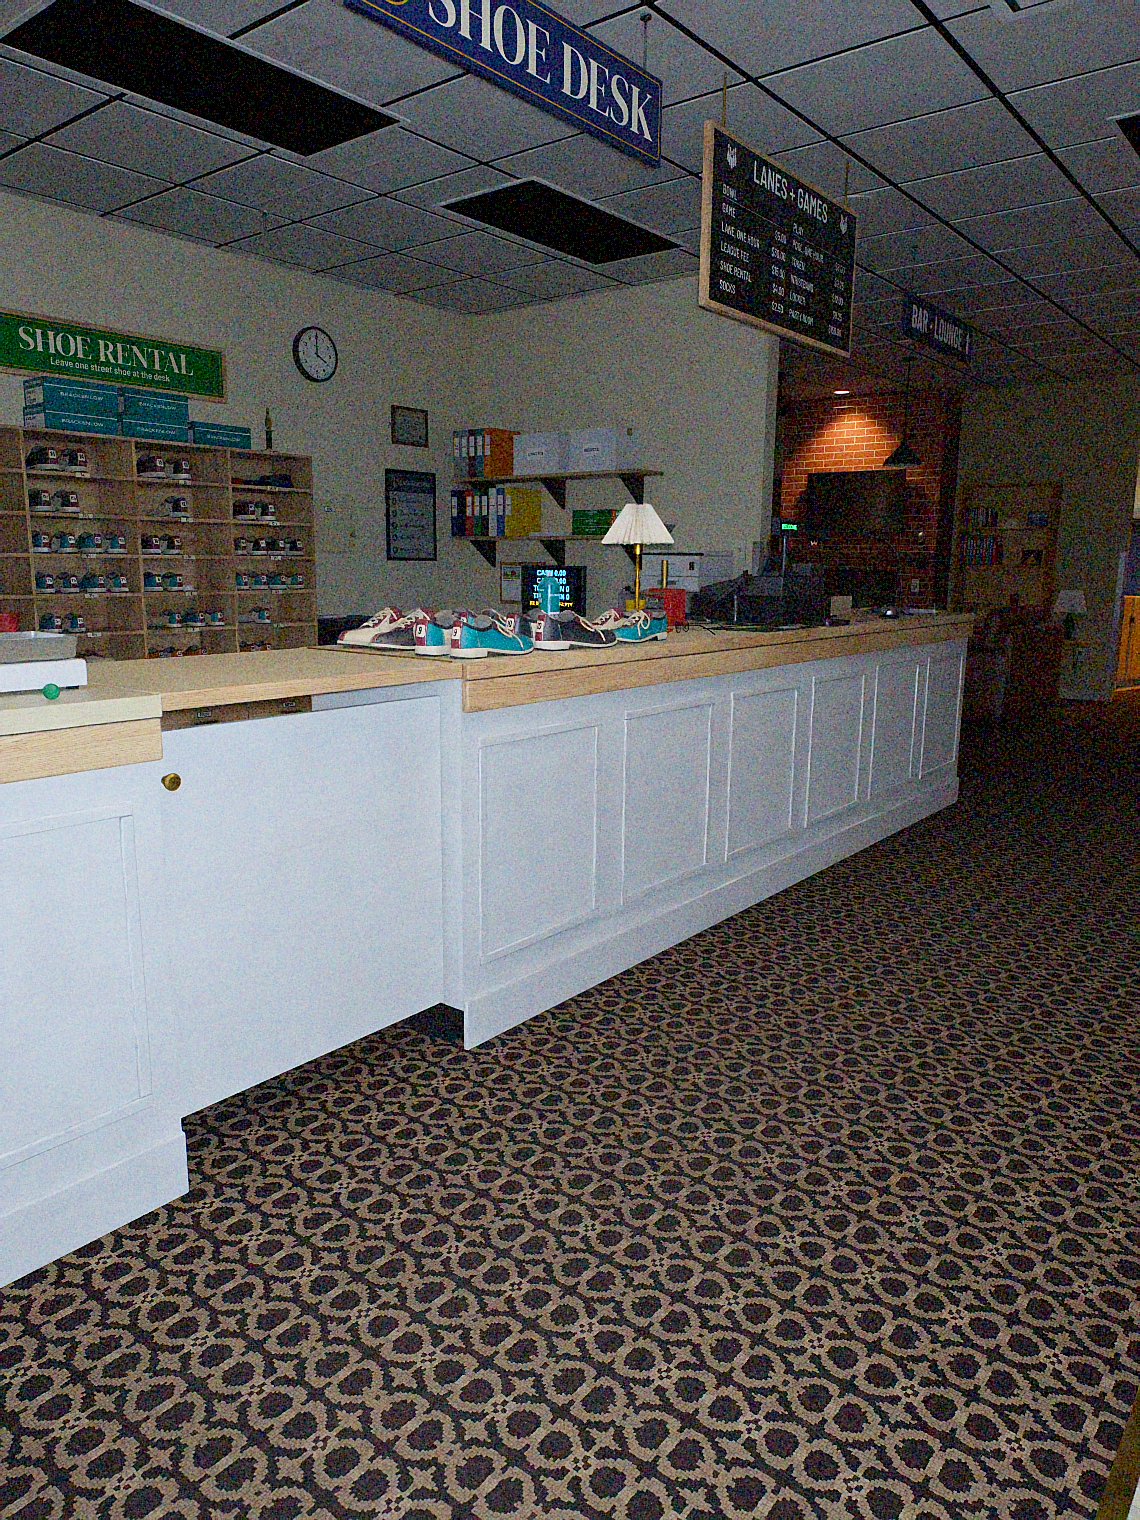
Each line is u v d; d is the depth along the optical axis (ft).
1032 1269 5.804
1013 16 9.851
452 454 22.445
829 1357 5.145
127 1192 6.085
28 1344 5.174
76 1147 5.850
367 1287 5.604
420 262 18.275
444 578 22.718
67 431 14.973
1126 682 33.264
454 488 22.617
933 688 15.804
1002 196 14.689
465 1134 7.105
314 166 13.835
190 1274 5.691
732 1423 4.745
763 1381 4.990
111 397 15.608
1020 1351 5.198
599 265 18.249
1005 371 27.968
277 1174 6.621
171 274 17.050
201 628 17.034
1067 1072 8.064
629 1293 5.580
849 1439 4.665
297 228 16.451
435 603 22.601
